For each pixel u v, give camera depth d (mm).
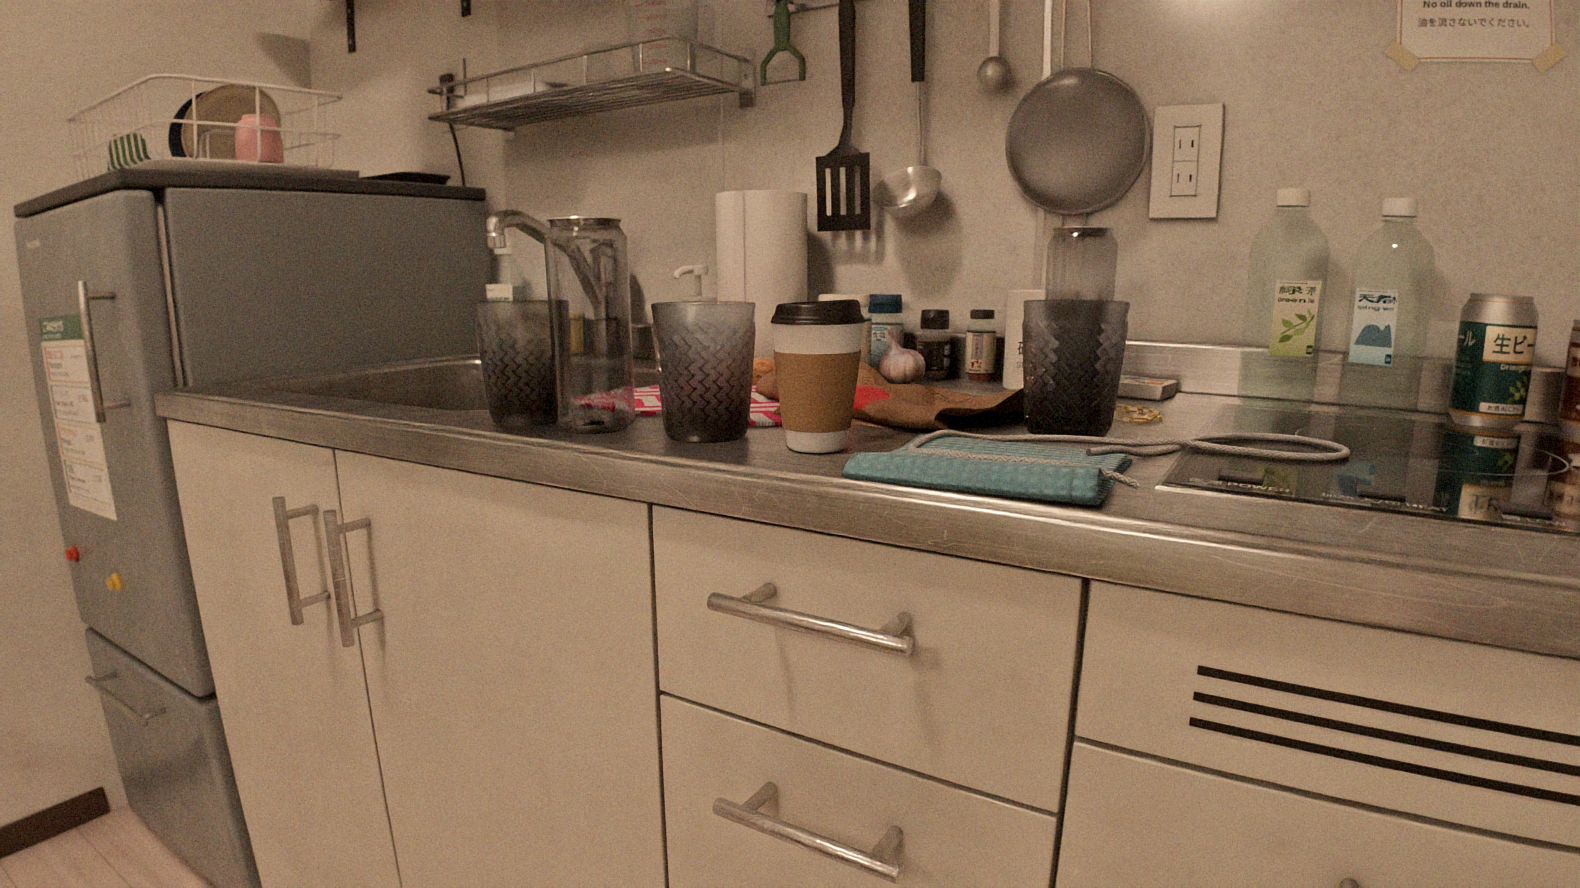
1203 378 907
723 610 534
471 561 733
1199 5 840
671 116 1218
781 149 1137
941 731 518
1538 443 627
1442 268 776
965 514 469
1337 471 531
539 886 787
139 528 1102
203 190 1038
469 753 800
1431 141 757
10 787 1352
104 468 1131
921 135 1032
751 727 600
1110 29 892
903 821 547
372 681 870
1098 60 906
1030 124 885
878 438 667
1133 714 452
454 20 1420
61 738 1426
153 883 1321
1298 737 408
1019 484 474
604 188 1312
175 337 1047
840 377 590
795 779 589
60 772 1427
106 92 1356
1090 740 475
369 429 758
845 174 1054
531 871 788
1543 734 346
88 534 1236
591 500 638
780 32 1061
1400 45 750
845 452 615
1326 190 818
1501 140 723
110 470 1123
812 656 559
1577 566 355
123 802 1530
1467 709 363
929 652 511
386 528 794
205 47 1486
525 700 734
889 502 493
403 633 817
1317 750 403
